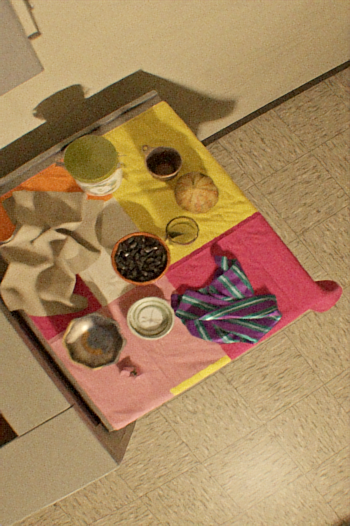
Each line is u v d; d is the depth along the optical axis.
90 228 1.024
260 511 1.812
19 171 1.034
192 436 1.864
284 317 0.993
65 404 0.873
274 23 1.266
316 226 1.994
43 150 1.226
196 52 1.192
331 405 1.880
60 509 1.813
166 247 0.973
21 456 0.857
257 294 1.004
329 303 1.058
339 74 2.106
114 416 0.964
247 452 1.853
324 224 1.995
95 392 0.973
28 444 0.860
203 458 1.850
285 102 2.081
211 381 1.898
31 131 1.098
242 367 1.907
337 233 1.990
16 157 1.172
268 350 1.917
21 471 0.852
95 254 1.000
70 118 1.152
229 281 0.994
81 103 1.114
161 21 0.965
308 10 1.295
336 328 1.929
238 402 1.885
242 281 0.993
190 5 0.962
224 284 0.997
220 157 2.040
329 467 1.839
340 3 1.361
